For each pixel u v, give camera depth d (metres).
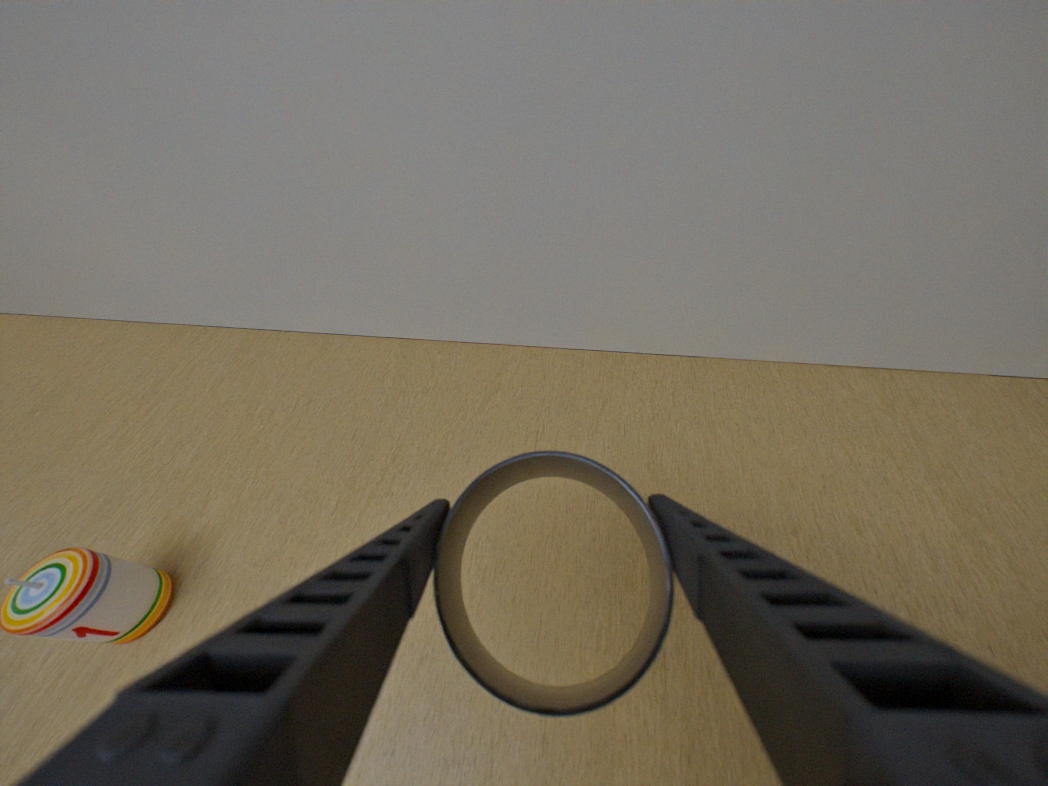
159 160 0.260
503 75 0.188
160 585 0.229
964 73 0.158
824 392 0.278
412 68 0.192
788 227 0.219
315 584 0.076
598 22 0.167
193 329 0.404
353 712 0.064
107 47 0.211
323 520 0.257
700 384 0.294
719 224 0.225
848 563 0.210
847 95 0.170
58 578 0.190
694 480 0.248
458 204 0.245
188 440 0.312
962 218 0.200
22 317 0.454
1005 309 0.233
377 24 0.181
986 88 0.161
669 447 0.264
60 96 0.237
